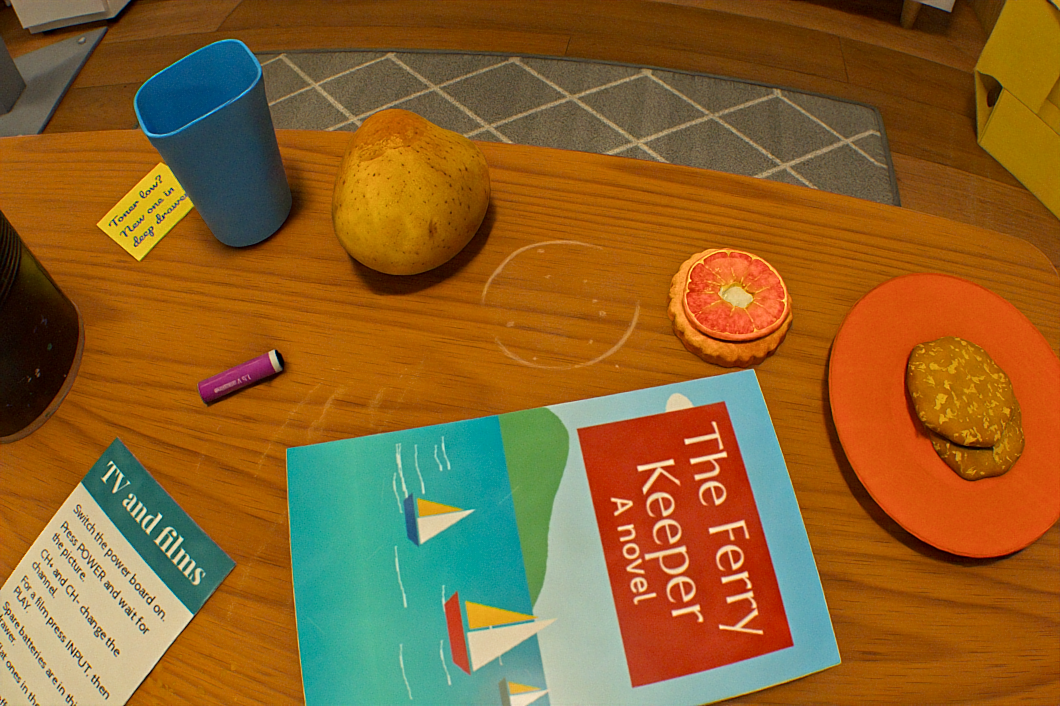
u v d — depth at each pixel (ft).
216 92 1.099
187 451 1.015
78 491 0.974
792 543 0.838
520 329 1.105
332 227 1.227
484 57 3.689
